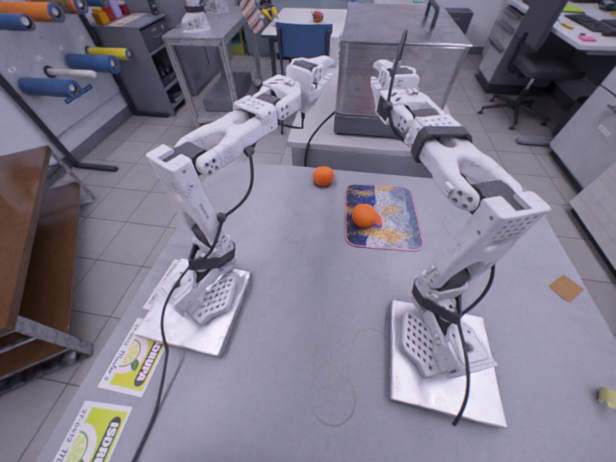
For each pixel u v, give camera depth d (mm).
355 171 721
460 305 328
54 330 1036
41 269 1305
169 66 2645
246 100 335
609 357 380
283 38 1800
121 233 1650
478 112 2537
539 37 1901
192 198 285
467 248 247
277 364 380
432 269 295
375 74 557
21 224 1130
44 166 1407
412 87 358
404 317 388
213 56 3098
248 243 519
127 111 2548
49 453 321
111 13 2128
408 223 544
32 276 1280
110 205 1810
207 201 305
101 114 2285
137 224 1696
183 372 375
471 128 2376
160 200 1835
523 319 417
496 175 252
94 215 1752
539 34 1903
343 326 413
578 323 411
